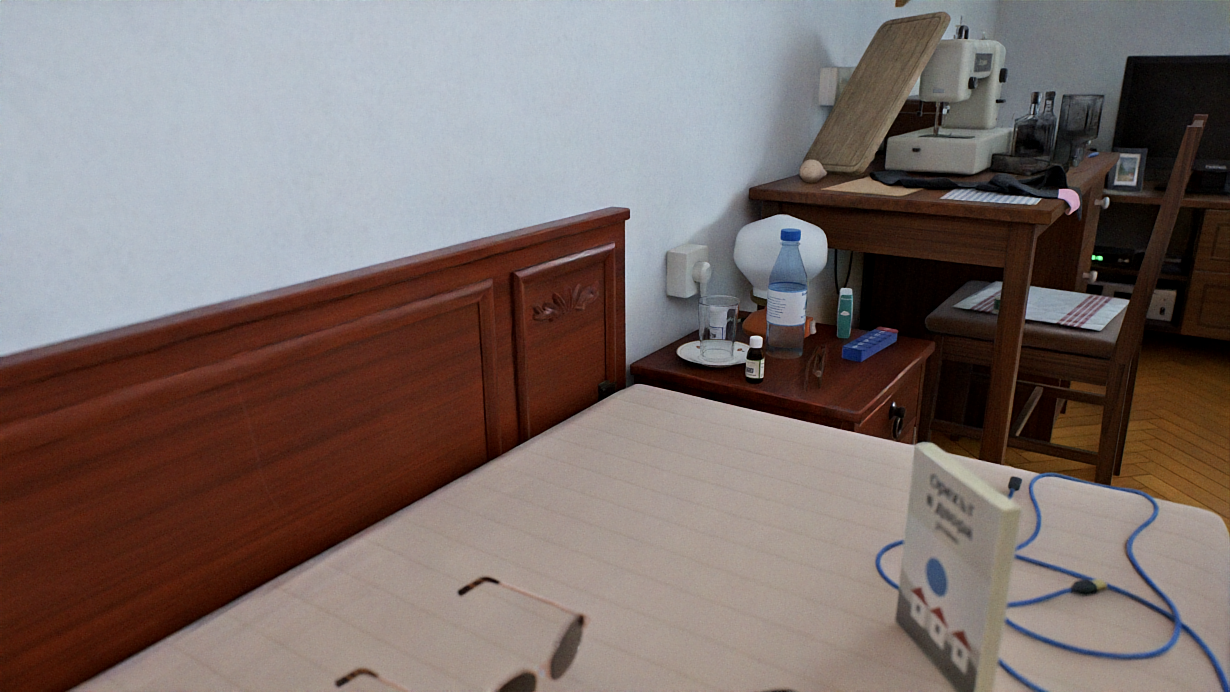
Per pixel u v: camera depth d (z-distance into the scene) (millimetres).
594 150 1317
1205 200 2732
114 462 739
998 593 636
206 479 813
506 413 1169
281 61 859
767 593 815
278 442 873
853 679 701
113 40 727
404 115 1000
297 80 877
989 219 1502
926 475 705
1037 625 764
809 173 1759
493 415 1138
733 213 1744
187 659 729
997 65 2027
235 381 821
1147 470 2181
